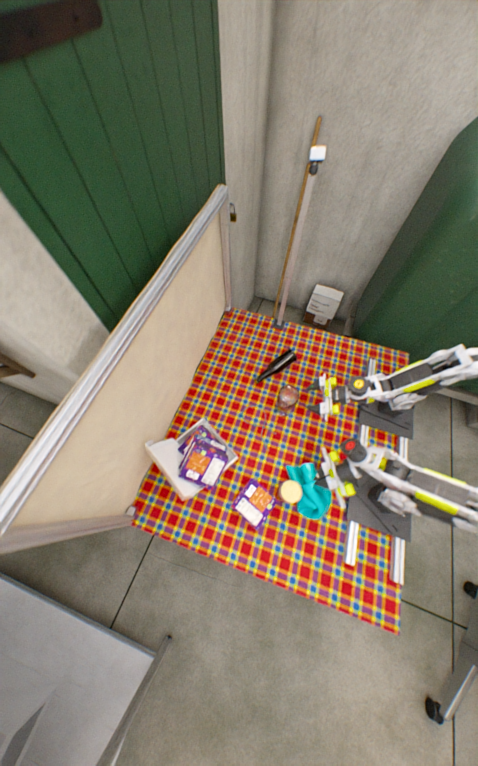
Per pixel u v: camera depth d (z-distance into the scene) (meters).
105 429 0.633
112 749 0.706
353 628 1.325
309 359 1.216
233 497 0.933
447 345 1.242
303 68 1.112
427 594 1.393
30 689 0.998
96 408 0.574
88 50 0.441
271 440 1.033
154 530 0.882
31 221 0.444
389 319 1.239
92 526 0.647
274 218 1.718
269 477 0.967
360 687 1.226
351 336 1.652
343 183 1.413
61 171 0.464
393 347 1.382
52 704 1.035
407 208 1.406
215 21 0.712
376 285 1.420
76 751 0.980
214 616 1.340
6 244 0.419
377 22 0.952
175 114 0.685
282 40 1.067
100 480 0.678
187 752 1.127
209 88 0.783
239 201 1.300
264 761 1.118
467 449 1.764
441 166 1.026
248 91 1.016
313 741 1.146
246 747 1.135
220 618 1.337
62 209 0.487
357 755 1.128
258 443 1.027
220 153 0.971
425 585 1.411
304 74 1.125
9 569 1.423
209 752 1.127
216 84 0.810
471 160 0.823
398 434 1.013
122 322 0.574
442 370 0.782
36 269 0.476
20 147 0.397
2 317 0.449
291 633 1.313
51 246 0.490
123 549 1.472
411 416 1.039
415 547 1.494
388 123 1.160
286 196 1.575
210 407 1.096
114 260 0.650
